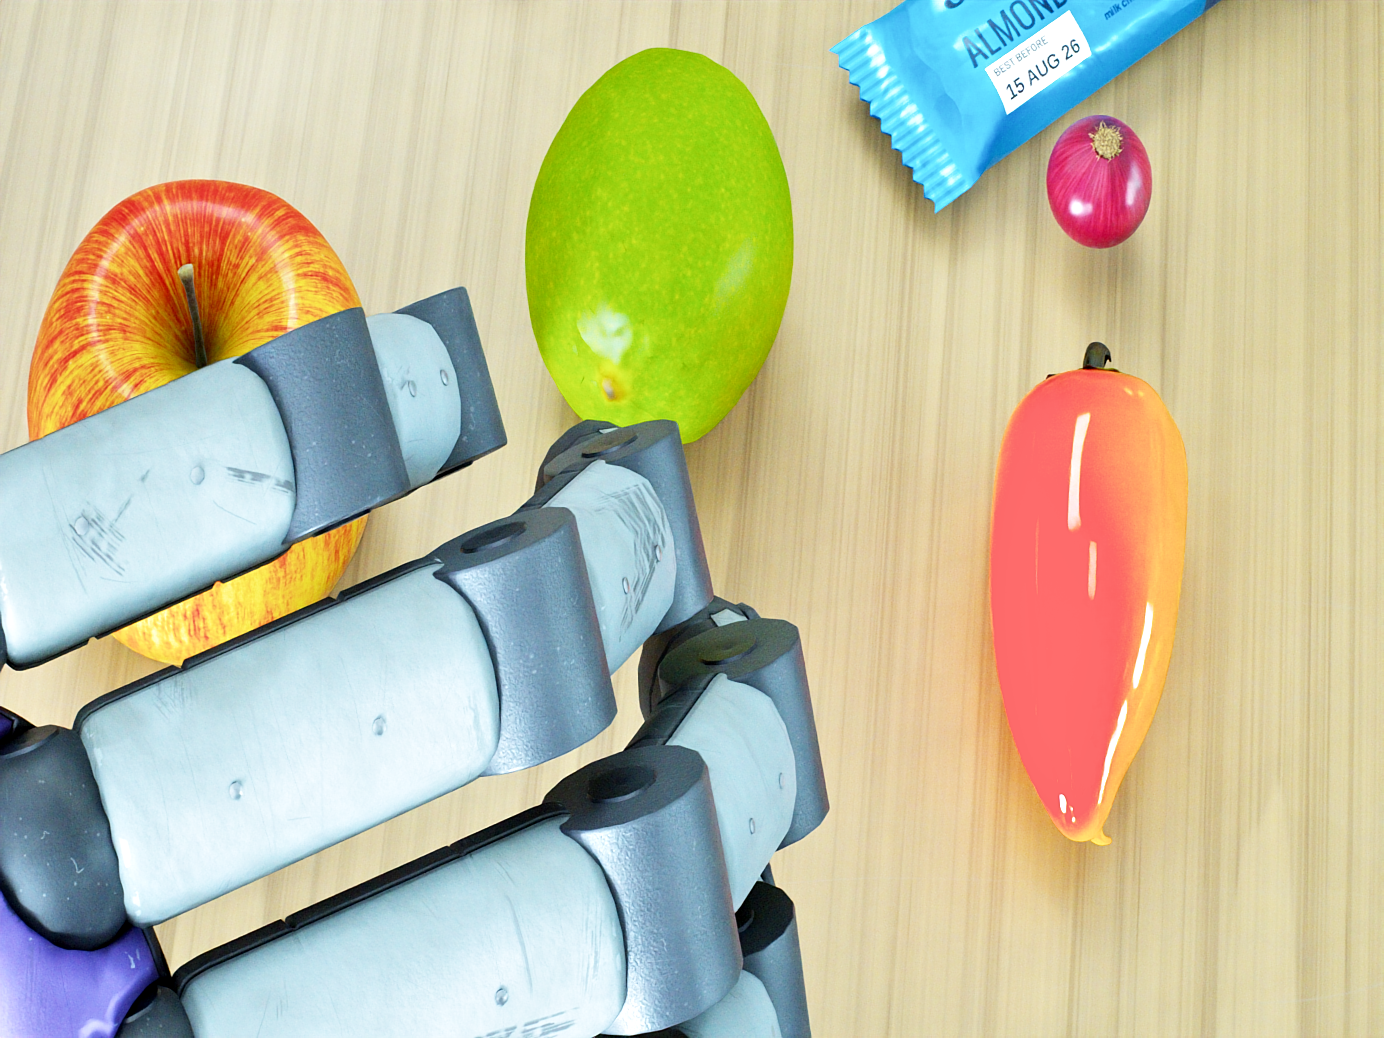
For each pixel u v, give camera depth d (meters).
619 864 0.560
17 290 0.799
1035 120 0.812
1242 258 0.812
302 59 0.826
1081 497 0.739
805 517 0.782
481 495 0.782
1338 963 0.744
